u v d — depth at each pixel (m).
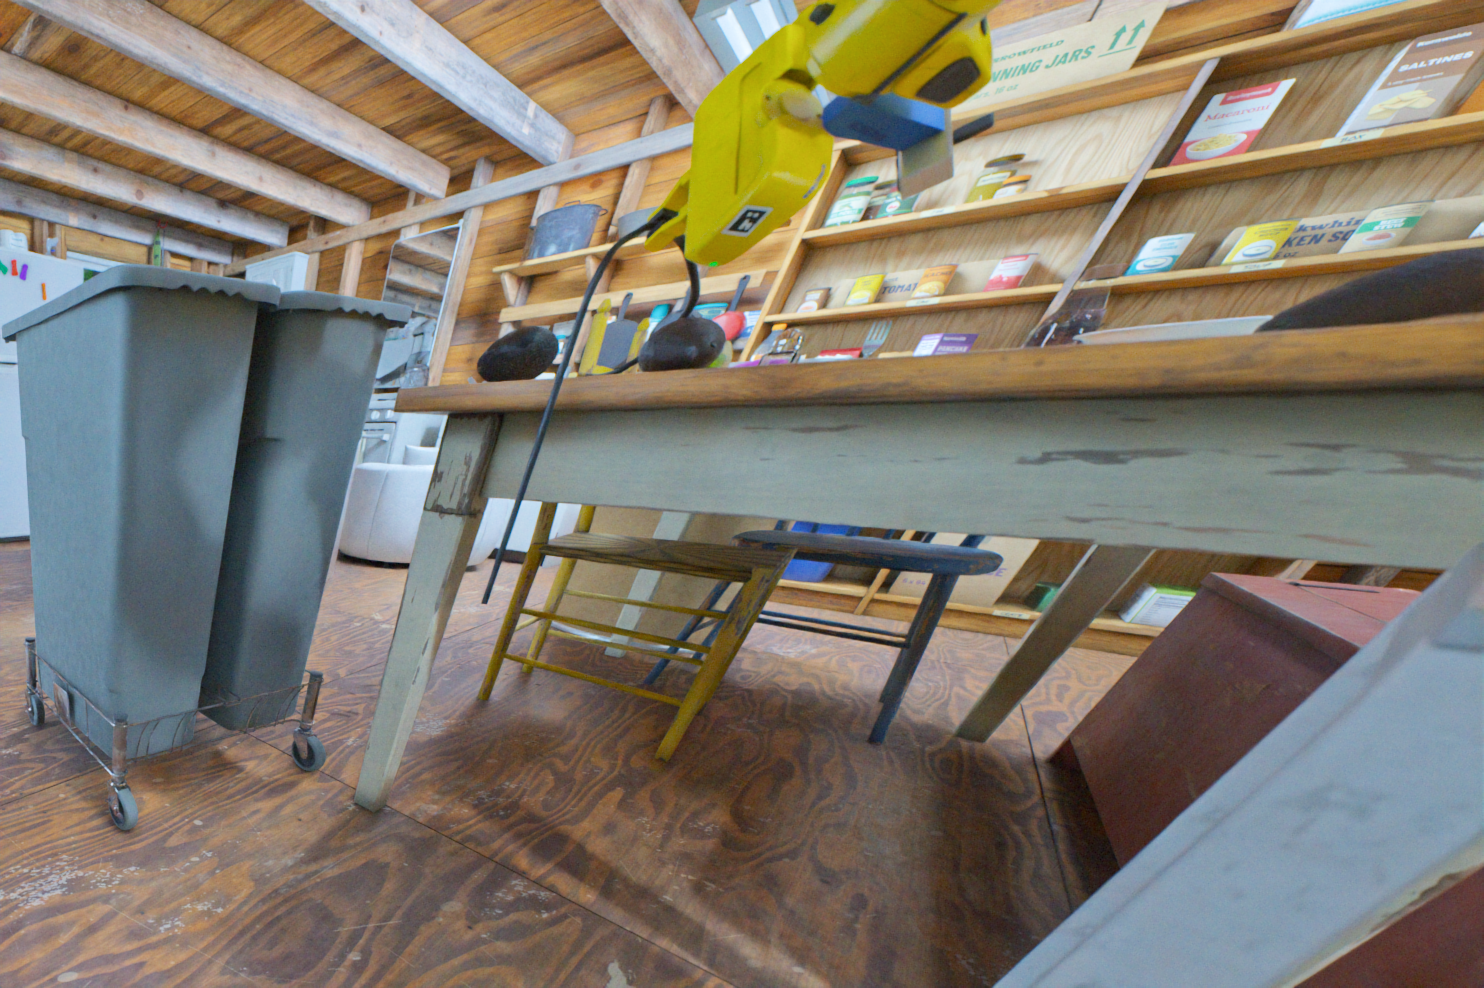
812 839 1.037
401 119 2.972
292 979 0.759
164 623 0.945
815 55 0.432
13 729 1.403
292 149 3.286
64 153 3.296
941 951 0.809
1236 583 1.024
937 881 0.939
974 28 0.404
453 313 3.735
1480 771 0.202
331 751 1.316
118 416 0.783
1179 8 1.892
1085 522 0.474
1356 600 0.915
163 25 2.242
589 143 3.080
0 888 0.908
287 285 4.375
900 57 0.410
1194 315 1.915
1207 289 1.890
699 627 1.653
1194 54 1.708
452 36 2.345
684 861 0.979
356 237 3.987
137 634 0.935
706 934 0.834
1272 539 0.419
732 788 1.188
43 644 1.258
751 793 1.172
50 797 1.139
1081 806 1.140
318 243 4.213
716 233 0.493
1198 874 0.248
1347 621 0.803
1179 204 1.894
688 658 1.496
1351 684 0.365
